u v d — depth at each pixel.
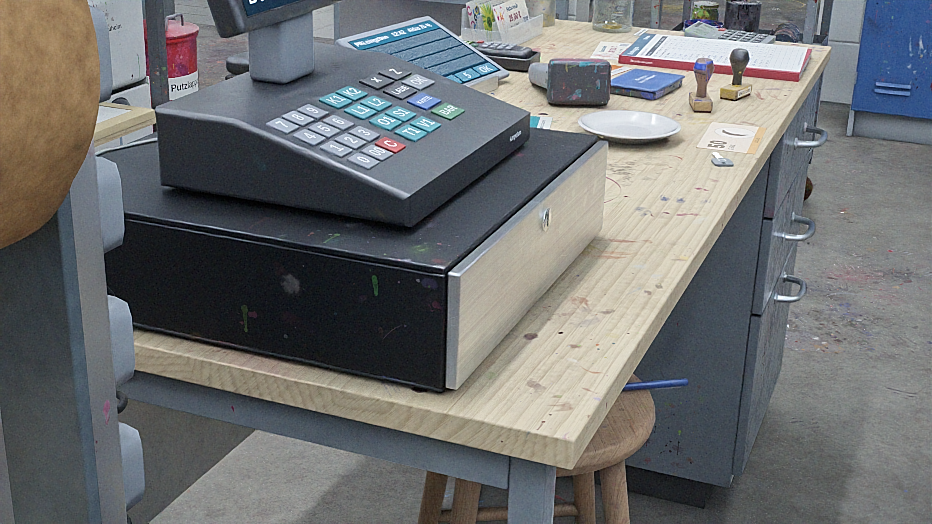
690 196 1.451
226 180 1.044
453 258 0.947
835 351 2.836
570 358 1.040
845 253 3.428
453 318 0.941
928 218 3.723
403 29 1.925
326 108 1.097
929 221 3.698
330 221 1.016
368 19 5.541
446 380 0.963
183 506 2.174
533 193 1.104
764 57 2.119
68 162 0.394
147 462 1.472
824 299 3.120
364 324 0.972
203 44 5.766
